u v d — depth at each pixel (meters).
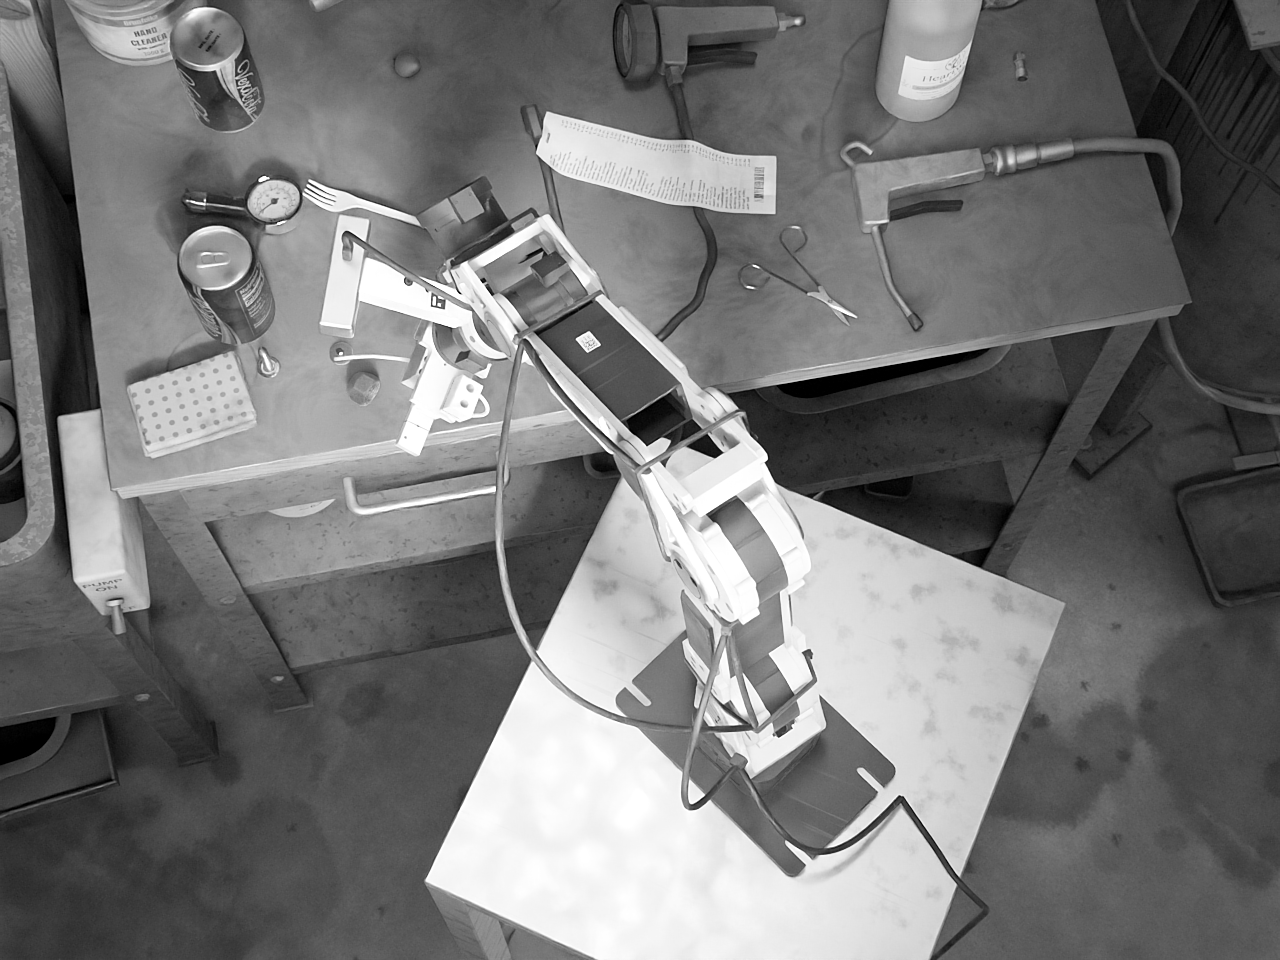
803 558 1.379
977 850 2.581
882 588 1.779
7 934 2.532
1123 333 1.969
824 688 1.746
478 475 2.222
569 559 2.541
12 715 2.289
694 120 1.951
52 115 2.329
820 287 1.883
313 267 1.889
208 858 2.566
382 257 1.494
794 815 1.696
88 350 2.450
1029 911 2.555
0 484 1.969
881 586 1.780
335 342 1.862
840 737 1.721
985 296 1.887
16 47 2.199
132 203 1.911
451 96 1.957
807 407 2.180
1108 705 2.650
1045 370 2.275
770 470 2.228
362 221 1.553
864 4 1.999
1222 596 2.702
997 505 2.574
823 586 1.779
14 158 1.926
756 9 1.966
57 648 2.317
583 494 2.215
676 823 1.703
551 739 1.727
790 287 1.888
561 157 1.933
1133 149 1.929
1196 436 2.788
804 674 1.566
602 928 1.671
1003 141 1.946
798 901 1.681
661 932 1.671
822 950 1.667
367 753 2.615
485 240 1.546
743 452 1.336
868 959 1.665
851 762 1.713
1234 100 2.065
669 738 1.718
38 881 2.555
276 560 2.184
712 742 1.652
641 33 1.900
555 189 1.922
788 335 1.870
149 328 1.865
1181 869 2.576
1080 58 1.979
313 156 1.932
